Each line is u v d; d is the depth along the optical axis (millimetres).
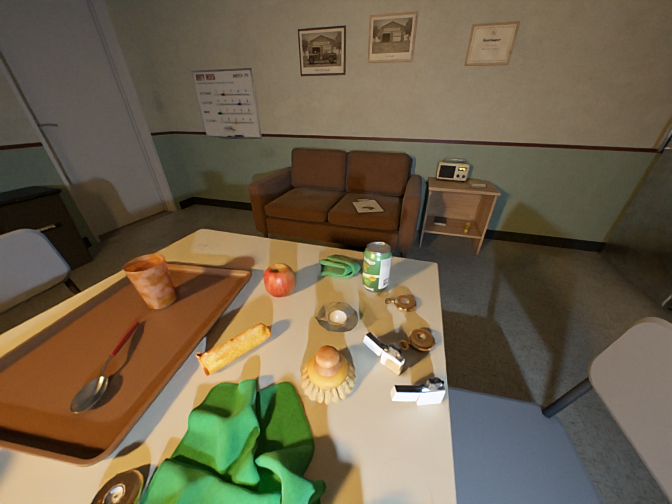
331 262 673
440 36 1883
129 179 2710
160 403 370
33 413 351
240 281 631
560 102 1877
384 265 551
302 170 2436
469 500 491
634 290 1807
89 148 2333
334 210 2002
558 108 1897
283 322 515
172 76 2618
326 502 277
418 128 2228
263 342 470
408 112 2189
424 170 2389
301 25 2090
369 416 357
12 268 723
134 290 596
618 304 1673
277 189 2317
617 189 2041
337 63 2140
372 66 2096
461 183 2175
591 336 1430
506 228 2441
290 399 376
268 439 330
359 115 2309
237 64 2382
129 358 432
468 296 1738
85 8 2147
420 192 1924
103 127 2412
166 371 411
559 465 540
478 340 1402
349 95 2251
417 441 330
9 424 338
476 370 1238
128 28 2350
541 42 1748
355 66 2129
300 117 2465
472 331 1460
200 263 711
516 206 2319
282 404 369
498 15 1742
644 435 418
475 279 1915
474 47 1847
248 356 443
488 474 527
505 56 1824
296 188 2536
